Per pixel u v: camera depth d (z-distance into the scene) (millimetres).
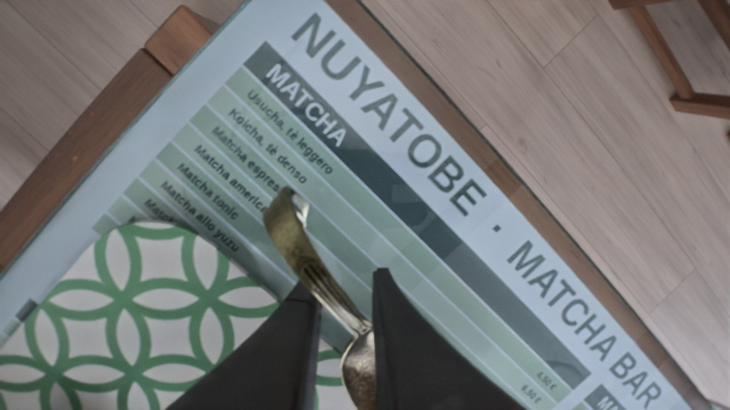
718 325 1502
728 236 1426
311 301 136
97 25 1105
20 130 1139
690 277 1443
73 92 1134
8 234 479
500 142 1276
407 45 1194
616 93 1279
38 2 1077
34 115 1135
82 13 1095
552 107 1269
